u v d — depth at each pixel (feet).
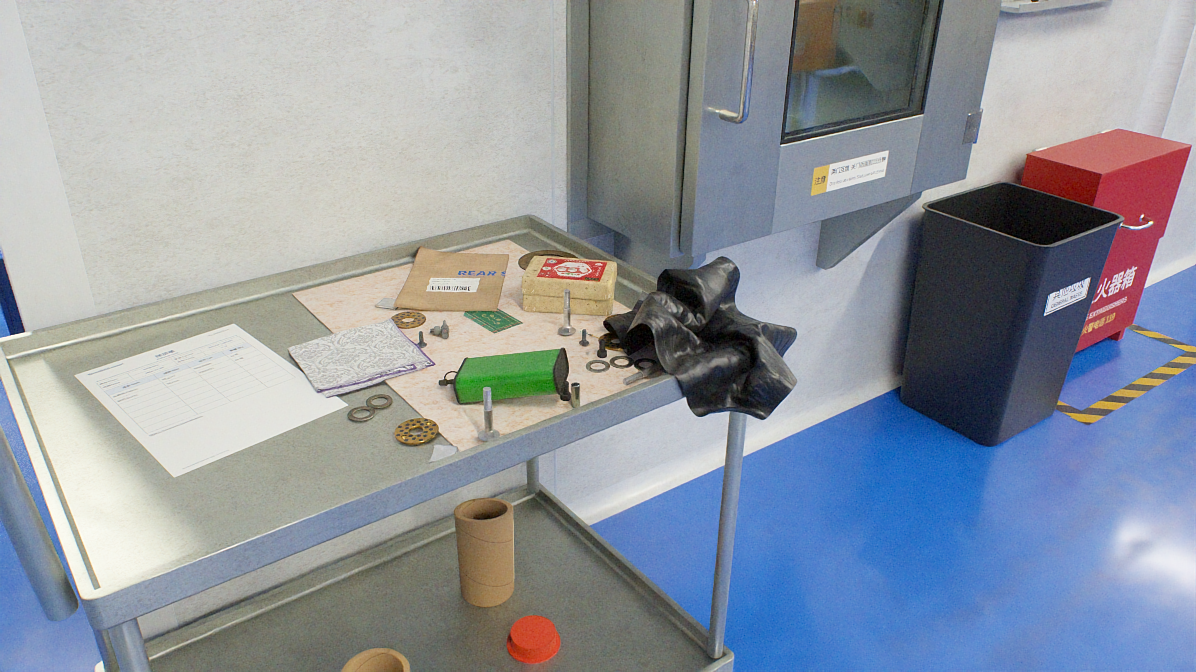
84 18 3.785
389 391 3.762
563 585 5.469
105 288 4.235
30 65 3.731
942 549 6.500
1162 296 10.287
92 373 3.858
